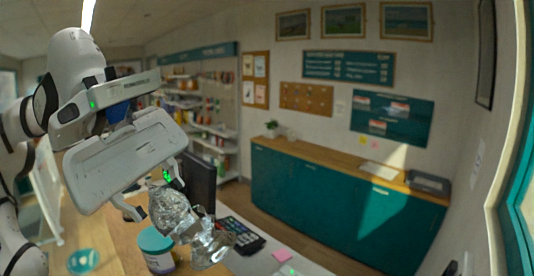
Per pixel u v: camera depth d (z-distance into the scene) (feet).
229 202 9.135
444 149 4.461
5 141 0.975
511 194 1.142
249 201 9.251
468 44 3.450
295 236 7.167
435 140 4.606
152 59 19.092
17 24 4.162
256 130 9.343
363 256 5.474
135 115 0.996
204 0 7.479
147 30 11.864
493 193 1.392
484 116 2.260
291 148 6.937
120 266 5.205
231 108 10.121
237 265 3.142
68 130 0.676
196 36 11.246
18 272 0.733
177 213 0.960
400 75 4.942
